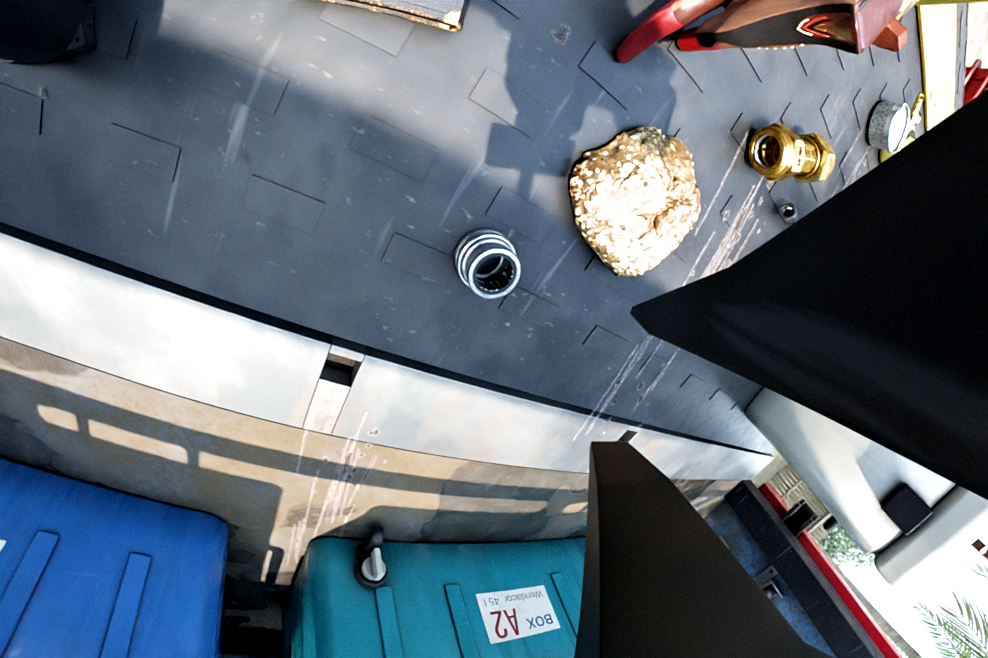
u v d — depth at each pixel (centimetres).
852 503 36.8
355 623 33.9
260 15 13.3
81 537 21.5
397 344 28.5
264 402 27.7
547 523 56.8
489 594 46.1
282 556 42.5
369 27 15.5
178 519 30.1
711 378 46.5
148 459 26.8
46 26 7.7
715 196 29.0
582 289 30.7
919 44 23.2
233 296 22.0
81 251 16.7
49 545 18.7
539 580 52.3
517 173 23.4
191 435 27.0
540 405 37.8
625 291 32.3
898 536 30.4
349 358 27.9
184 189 17.0
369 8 14.7
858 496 36.4
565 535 63.0
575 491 52.6
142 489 28.6
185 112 14.7
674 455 57.2
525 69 19.4
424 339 29.0
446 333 29.3
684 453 58.3
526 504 50.3
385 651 32.5
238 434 28.7
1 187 11.5
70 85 10.9
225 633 55.2
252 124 16.6
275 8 13.4
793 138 22.2
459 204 23.6
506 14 17.0
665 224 23.8
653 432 49.5
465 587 45.4
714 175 27.6
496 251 23.0
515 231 25.9
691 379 44.5
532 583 51.2
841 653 48.4
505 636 41.2
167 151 15.3
